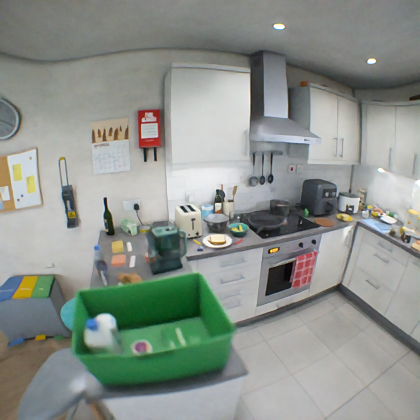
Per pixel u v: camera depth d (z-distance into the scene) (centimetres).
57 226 166.3
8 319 133.1
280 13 85.1
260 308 190.7
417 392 113.9
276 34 116.6
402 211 191.0
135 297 84.6
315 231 180.2
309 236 179.4
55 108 135.0
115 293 81.2
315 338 175.0
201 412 78.3
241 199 217.4
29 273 164.6
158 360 53.6
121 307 83.6
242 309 183.1
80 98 141.4
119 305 83.0
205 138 156.0
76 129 149.2
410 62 120.6
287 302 201.7
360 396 110.1
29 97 121.6
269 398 120.4
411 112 138.4
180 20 98.4
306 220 200.7
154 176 184.1
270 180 219.8
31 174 142.5
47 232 163.8
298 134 165.9
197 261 152.9
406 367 125.5
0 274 151.7
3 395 113.3
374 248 181.6
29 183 143.7
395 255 155.7
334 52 126.1
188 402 69.9
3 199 135.3
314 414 103.0
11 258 152.6
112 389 54.4
